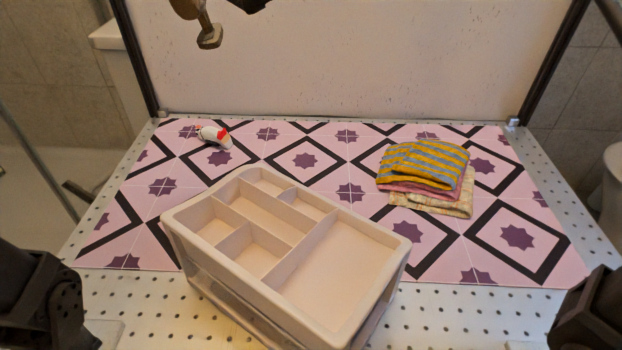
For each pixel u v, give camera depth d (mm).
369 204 609
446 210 587
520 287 494
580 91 1303
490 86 746
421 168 599
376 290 352
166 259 529
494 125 787
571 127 1407
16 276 312
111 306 477
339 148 725
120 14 662
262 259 429
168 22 695
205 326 456
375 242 446
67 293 356
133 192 634
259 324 457
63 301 351
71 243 555
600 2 131
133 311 472
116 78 898
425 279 502
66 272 365
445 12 654
